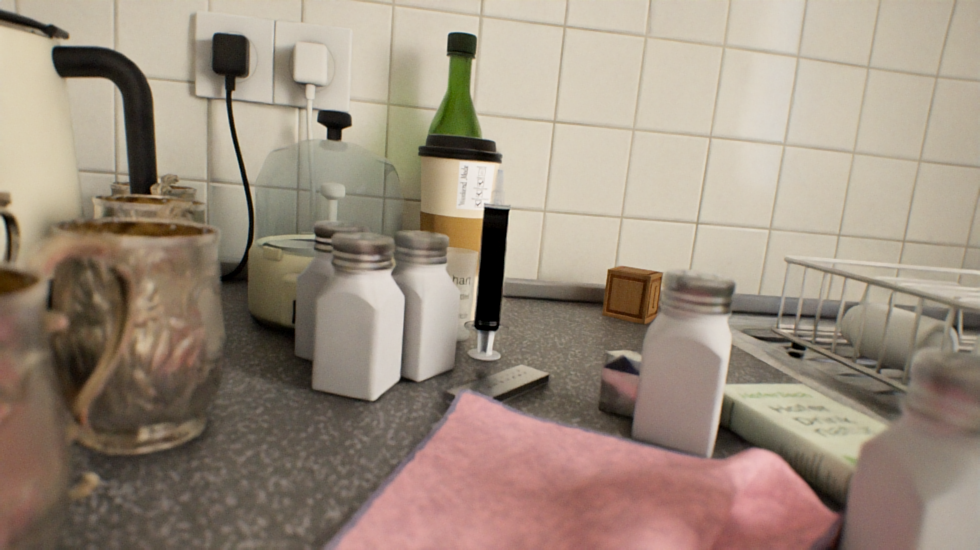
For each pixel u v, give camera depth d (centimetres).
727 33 73.0
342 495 27.6
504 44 70.1
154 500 25.8
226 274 67.5
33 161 46.0
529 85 71.3
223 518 25.1
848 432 34.7
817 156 77.4
